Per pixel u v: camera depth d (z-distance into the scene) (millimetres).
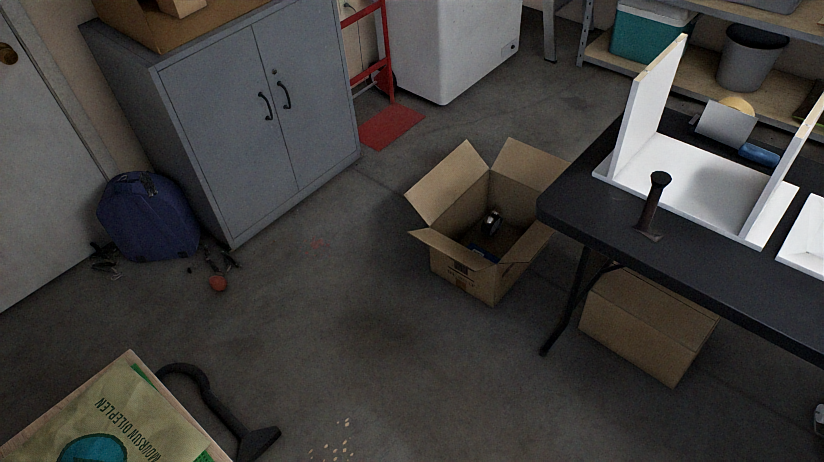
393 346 2043
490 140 2808
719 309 1237
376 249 2365
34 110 1993
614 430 1785
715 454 1716
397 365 1990
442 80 2850
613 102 2958
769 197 1253
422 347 2033
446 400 1889
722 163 1495
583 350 1984
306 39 2163
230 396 1949
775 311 1197
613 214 1416
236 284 2285
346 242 2403
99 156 2242
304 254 2372
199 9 1982
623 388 1879
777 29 2425
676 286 1283
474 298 2164
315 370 1997
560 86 3087
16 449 935
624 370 1922
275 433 1811
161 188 2177
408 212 2502
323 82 2339
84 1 1952
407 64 2948
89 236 2385
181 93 1866
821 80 2789
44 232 2228
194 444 906
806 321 1176
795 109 2697
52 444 931
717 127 1532
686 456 1717
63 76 2003
